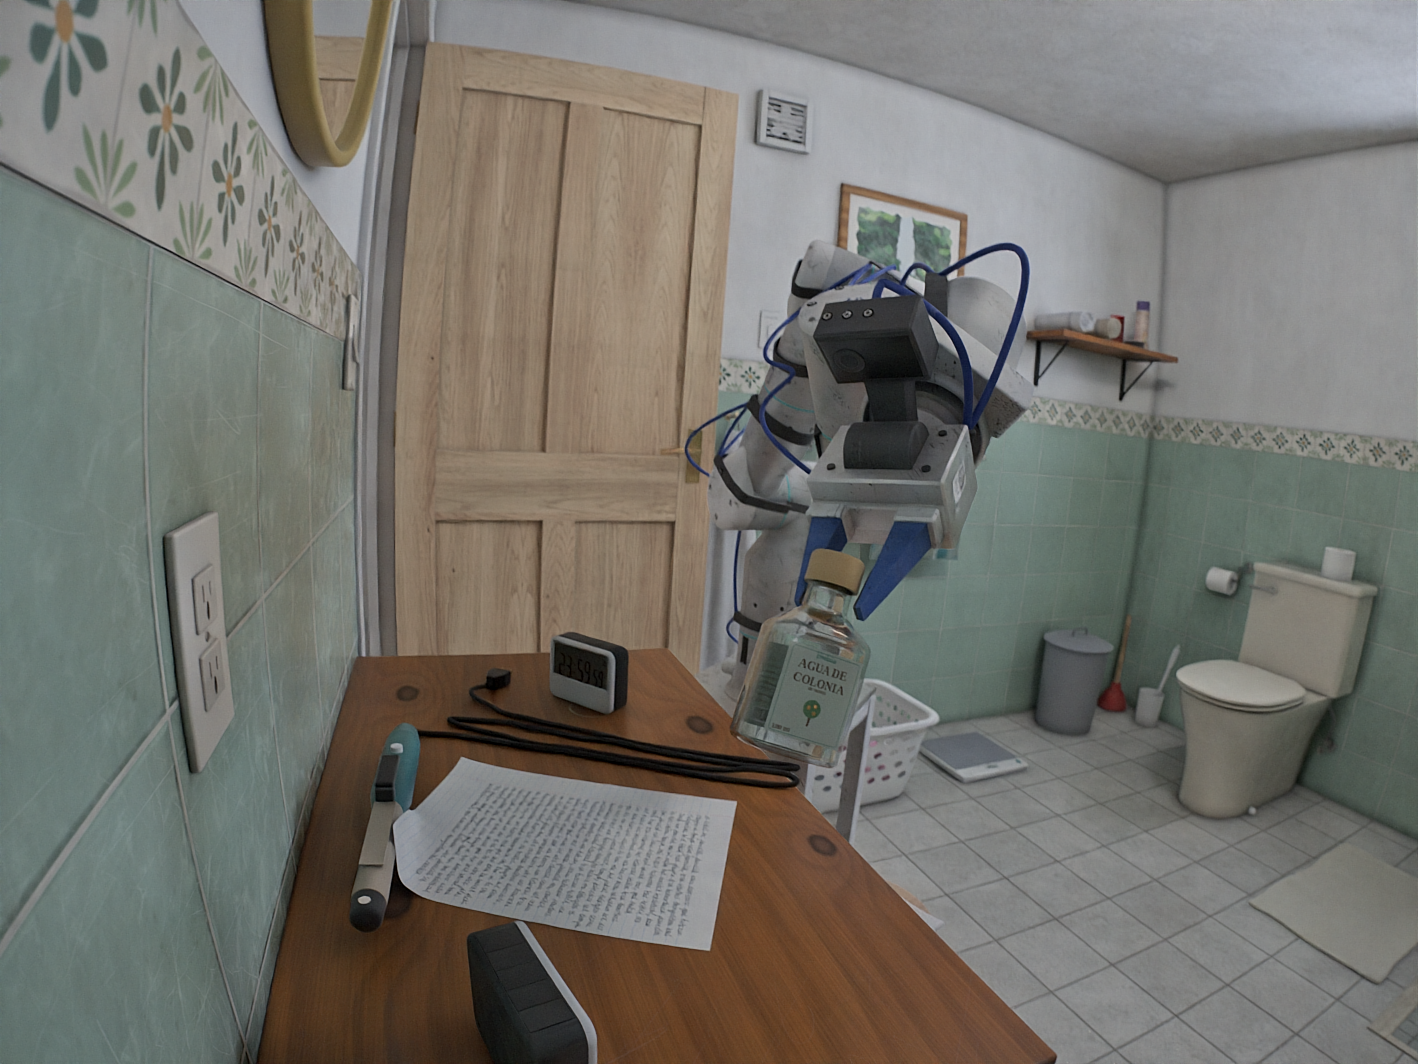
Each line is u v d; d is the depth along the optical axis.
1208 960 1.410
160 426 0.271
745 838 0.622
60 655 0.185
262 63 0.367
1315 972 1.307
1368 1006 1.163
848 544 2.526
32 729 0.164
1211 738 2.015
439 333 1.777
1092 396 2.821
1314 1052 1.075
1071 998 1.338
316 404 0.653
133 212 0.218
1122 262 2.765
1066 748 2.625
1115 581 3.055
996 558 2.773
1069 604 2.971
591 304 1.923
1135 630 3.064
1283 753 2.069
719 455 1.238
